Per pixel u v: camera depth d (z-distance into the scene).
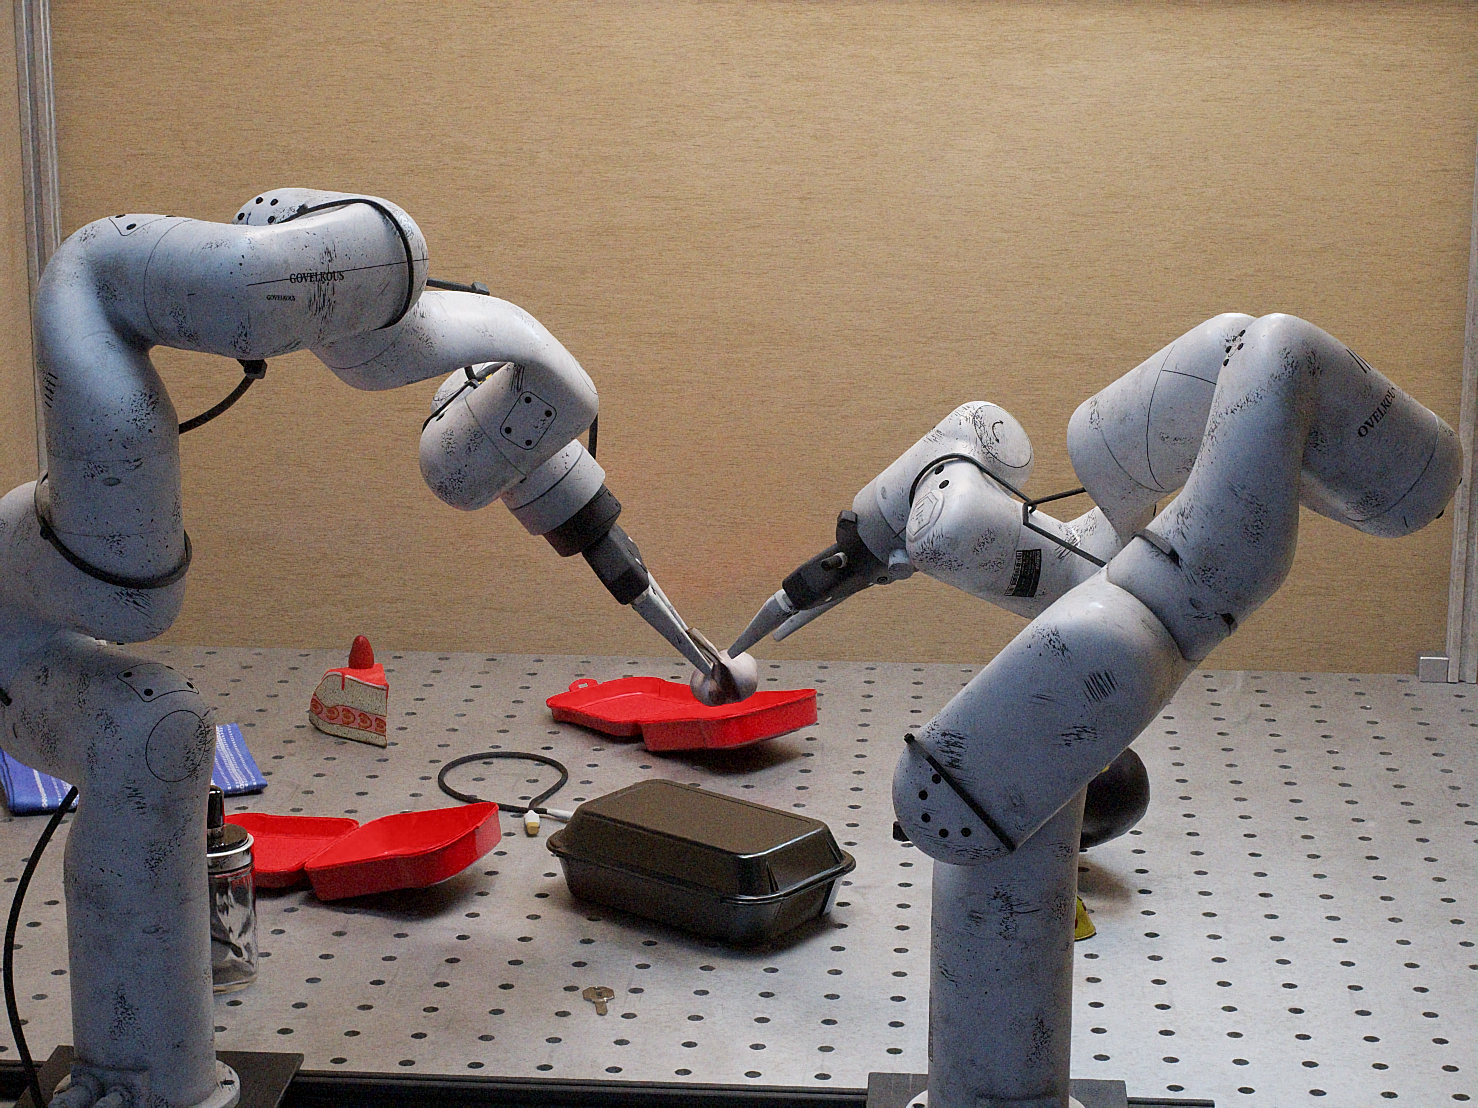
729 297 3.143
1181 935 2.459
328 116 3.127
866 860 2.629
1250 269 3.097
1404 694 3.121
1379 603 3.172
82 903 2.003
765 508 3.194
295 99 3.125
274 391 3.202
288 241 1.926
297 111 3.128
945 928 1.977
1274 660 3.195
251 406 3.208
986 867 1.963
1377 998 2.332
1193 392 1.974
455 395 2.262
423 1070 2.195
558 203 3.132
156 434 1.938
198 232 1.928
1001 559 2.148
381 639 3.260
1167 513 1.879
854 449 3.172
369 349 2.098
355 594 3.250
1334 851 2.655
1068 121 3.074
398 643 3.260
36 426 3.200
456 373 2.334
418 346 2.121
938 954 1.988
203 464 3.227
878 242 3.117
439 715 3.036
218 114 3.135
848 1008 2.310
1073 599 1.857
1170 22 3.042
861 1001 2.323
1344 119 3.053
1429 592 3.165
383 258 1.989
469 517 3.220
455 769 2.869
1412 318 3.097
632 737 2.968
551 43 3.092
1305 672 3.194
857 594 3.210
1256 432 1.824
